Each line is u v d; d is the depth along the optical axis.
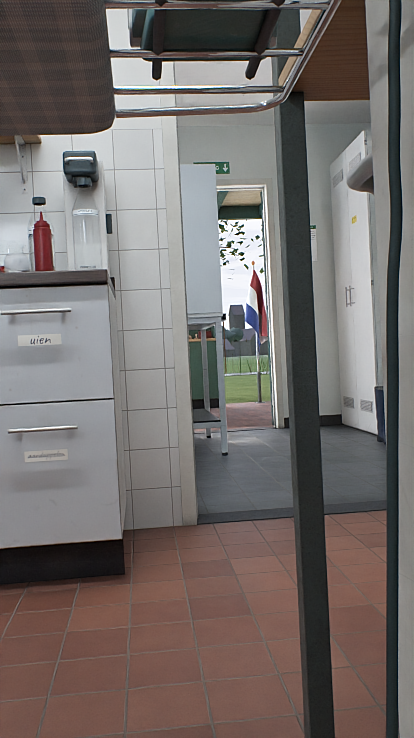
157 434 2.466
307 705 0.862
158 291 2.459
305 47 0.478
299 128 0.845
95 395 1.863
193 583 1.841
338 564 1.940
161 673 1.324
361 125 5.552
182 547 2.197
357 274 4.961
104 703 1.219
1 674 1.355
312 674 0.856
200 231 4.120
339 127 5.533
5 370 1.837
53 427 1.817
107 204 2.436
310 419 0.851
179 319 2.462
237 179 5.446
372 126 0.456
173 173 2.453
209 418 4.295
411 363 0.412
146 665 1.362
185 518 2.474
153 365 2.461
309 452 0.852
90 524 1.866
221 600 1.702
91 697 1.243
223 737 1.090
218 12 0.435
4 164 2.396
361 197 4.785
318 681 0.857
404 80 0.400
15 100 0.529
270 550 2.113
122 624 1.580
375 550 2.056
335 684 1.245
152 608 1.672
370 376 4.797
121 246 2.443
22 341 1.840
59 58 0.461
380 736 1.071
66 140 2.418
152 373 2.461
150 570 1.974
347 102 5.067
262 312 8.449
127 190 2.442
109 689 1.270
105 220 2.278
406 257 0.411
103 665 1.372
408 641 0.441
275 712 1.158
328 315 5.545
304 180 0.846
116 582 1.883
